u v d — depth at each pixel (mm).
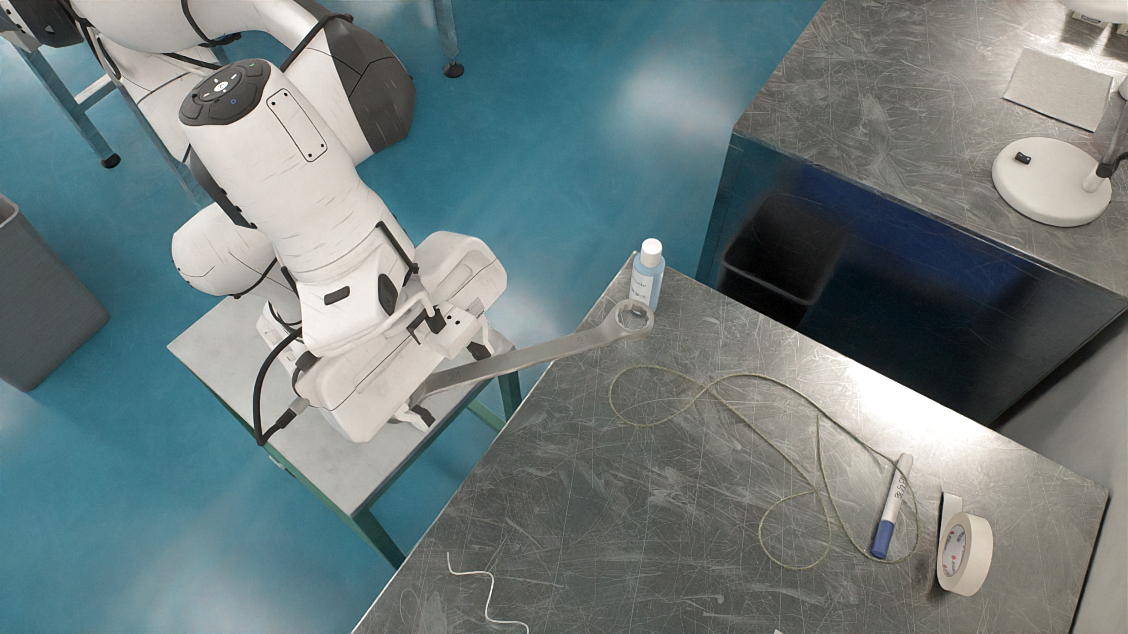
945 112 1293
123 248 2147
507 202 2211
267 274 956
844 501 923
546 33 2602
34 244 1713
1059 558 883
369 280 533
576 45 2567
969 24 1413
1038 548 889
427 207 2206
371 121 588
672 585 875
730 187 1397
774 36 2576
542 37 2591
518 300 2033
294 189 499
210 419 1865
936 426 972
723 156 2292
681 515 917
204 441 1835
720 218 1479
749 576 879
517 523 916
